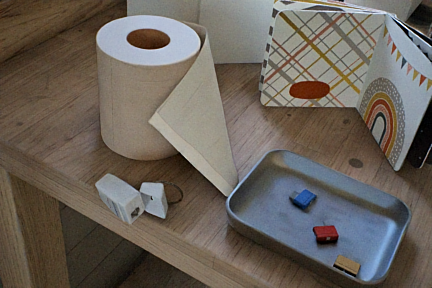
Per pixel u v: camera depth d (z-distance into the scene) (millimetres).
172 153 504
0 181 606
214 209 457
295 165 496
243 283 417
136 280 1168
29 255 689
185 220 444
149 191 421
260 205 462
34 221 669
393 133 520
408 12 785
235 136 540
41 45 644
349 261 415
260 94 605
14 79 582
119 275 1186
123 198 419
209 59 475
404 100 499
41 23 634
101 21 707
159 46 490
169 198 462
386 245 437
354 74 572
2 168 587
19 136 508
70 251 953
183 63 444
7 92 562
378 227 454
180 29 485
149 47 493
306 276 411
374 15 527
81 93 574
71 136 516
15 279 741
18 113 536
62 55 631
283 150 495
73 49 644
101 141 514
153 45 492
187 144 456
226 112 571
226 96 595
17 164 512
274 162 499
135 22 487
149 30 482
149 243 460
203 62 466
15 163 513
